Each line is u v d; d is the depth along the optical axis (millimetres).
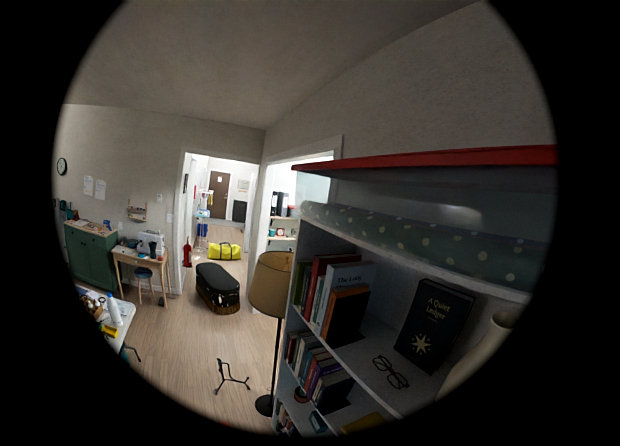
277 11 643
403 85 679
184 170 2519
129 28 544
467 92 424
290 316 659
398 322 492
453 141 480
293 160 1822
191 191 3873
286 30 776
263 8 622
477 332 251
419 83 604
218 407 705
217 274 2508
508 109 301
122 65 883
